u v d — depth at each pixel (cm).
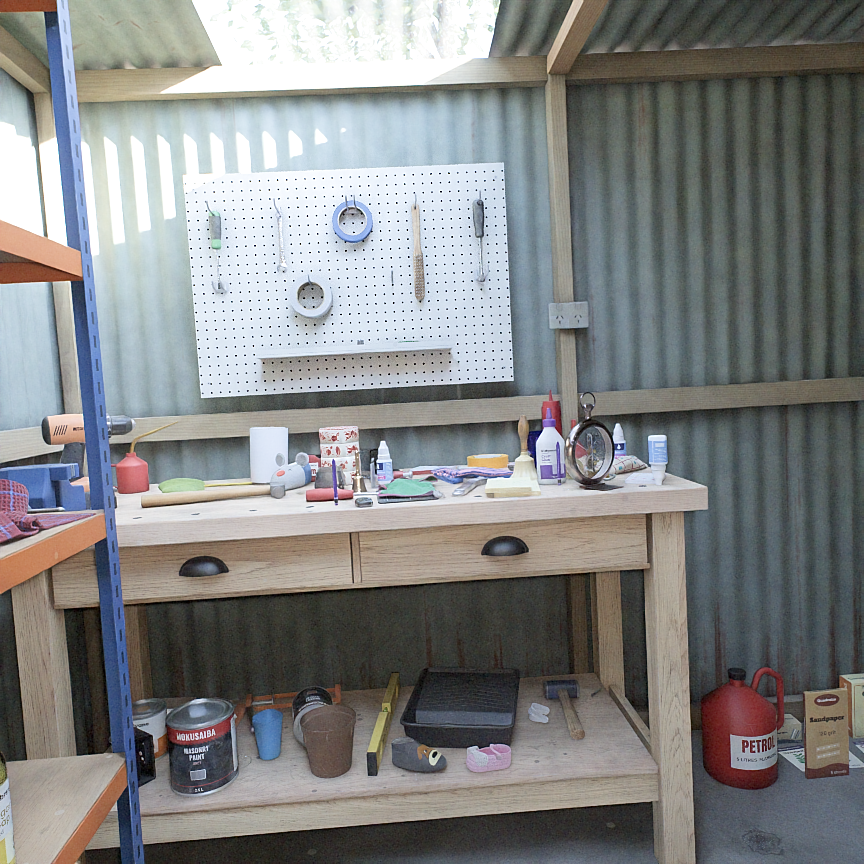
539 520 153.4
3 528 95.4
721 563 224.7
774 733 190.4
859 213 218.9
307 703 176.3
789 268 218.9
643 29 198.0
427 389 215.8
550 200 210.9
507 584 221.9
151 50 194.8
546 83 207.7
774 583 225.4
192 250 199.2
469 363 205.2
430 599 220.7
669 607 155.0
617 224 215.3
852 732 212.3
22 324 186.0
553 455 161.9
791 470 223.6
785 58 208.4
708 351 219.0
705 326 217.9
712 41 206.5
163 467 213.0
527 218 212.9
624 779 159.7
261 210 199.3
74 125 113.8
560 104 203.7
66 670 155.1
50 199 198.7
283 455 181.9
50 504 139.5
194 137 207.5
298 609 217.7
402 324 203.5
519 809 159.0
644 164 213.8
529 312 215.0
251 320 201.3
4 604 169.5
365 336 203.2
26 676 149.2
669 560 154.3
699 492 148.9
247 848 176.6
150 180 208.2
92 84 199.5
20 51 182.3
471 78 204.4
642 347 218.6
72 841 100.4
